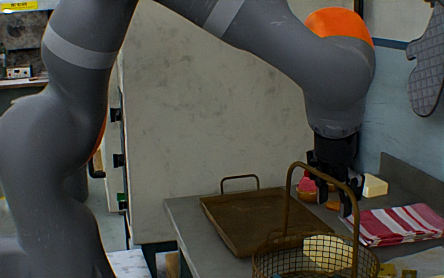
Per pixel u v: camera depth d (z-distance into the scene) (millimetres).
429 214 1156
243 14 740
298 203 1243
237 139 1503
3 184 895
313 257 992
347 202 891
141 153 1436
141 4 1335
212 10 745
